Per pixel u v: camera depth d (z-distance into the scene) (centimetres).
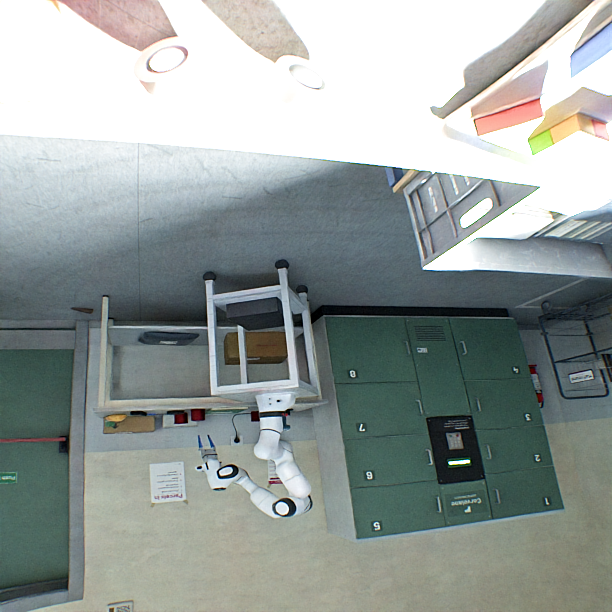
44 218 185.6
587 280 304.8
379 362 312.8
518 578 328.8
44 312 303.4
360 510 272.8
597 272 122.8
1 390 314.8
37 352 330.3
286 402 233.7
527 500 300.1
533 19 35.9
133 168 157.4
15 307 289.8
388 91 41.3
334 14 33.4
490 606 316.7
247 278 265.4
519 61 38.8
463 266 111.5
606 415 351.4
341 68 38.3
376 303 328.7
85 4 32.2
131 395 314.9
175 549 285.3
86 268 238.1
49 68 35.6
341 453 289.2
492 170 55.2
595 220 106.7
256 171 164.1
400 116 44.9
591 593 338.3
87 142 141.5
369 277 276.2
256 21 33.4
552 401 394.7
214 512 299.3
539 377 400.8
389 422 298.1
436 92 41.6
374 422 295.7
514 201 81.6
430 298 324.9
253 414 309.4
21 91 37.7
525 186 80.3
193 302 301.9
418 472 289.9
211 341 236.6
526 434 318.9
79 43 34.5
